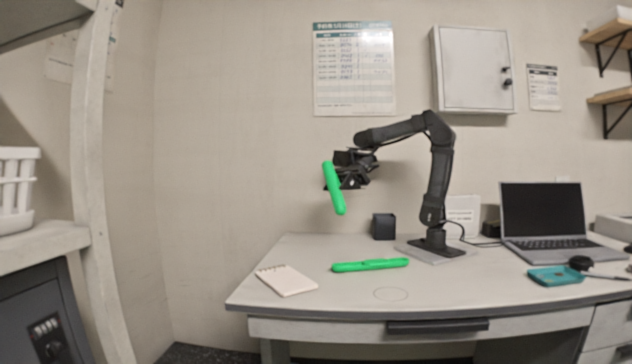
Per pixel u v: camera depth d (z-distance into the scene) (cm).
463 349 111.1
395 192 110.1
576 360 50.9
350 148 95.0
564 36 97.8
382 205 110.9
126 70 98.9
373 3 105.8
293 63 110.7
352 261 80.7
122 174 100.4
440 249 82.3
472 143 105.8
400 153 108.9
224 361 109.6
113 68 91.6
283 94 111.9
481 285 60.0
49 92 66.8
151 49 112.5
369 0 105.9
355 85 108.4
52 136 69.3
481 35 95.1
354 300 57.0
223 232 118.2
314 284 63.1
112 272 41.0
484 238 97.8
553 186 89.9
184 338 124.6
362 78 107.9
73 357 34.0
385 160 109.7
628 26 74.2
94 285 38.2
